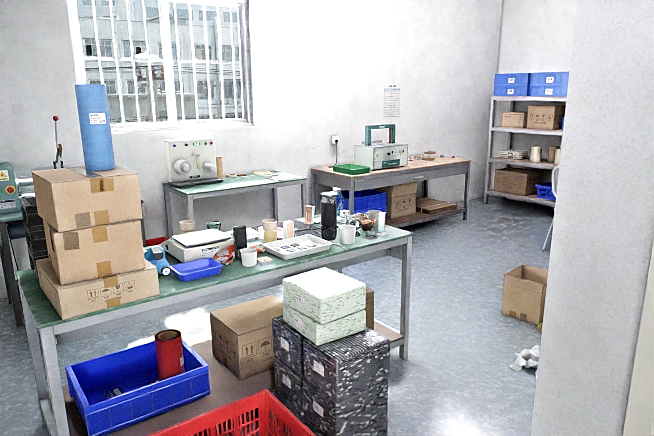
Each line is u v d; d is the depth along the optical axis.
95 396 2.431
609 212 0.780
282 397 2.386
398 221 5.647
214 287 2.183
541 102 6.823
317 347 2.080
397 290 4.125
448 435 2.397
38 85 3.891
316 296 2.050
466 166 6.108
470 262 4.777
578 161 0.806
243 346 2.545
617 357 0.805
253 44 4.905
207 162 4.631
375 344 2.102
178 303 2.236
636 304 0.769
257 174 5.035
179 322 3.584
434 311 3.732
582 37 0.771
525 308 3.541
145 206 4.574
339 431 2.056
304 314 2.138
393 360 3.062
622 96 0.739
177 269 2.274
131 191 1.917
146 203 4.574
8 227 3.661
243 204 5.181
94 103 1.910
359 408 2.106
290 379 2.297
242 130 5.012
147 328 3.497
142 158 4.475
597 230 0.799
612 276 0.791
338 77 5.594
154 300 2.029
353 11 5.544
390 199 5.710
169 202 4.636
